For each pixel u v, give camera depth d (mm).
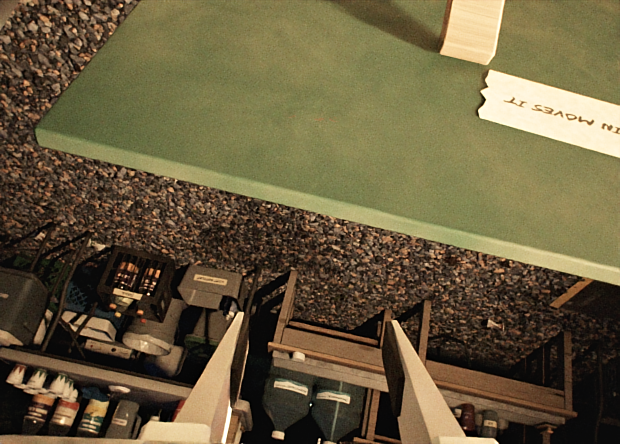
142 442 105
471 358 3624
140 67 270
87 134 234
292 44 306
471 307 2945
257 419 7278
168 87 263
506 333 3152
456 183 252
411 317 3236
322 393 2991
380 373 2813
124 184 2564
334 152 253
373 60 308
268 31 310
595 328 2851
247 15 317
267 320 3560
